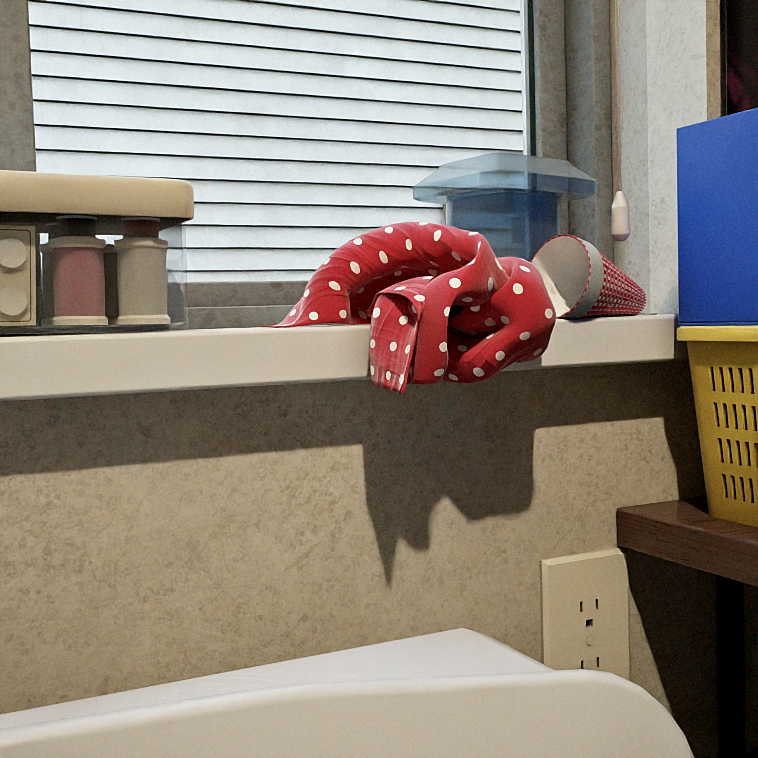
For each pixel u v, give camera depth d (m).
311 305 0.551
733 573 0.567
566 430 0.641
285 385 0.556
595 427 0.651
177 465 0.531
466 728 0.367
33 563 0.501
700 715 0.701
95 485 0.512
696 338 0.604
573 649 0.644
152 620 0.528
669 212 0.719
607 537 0.659
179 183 0.508
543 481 0.634
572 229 0.794
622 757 0.389
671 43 0.708
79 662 0.513
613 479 0.659
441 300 0.503
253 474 0.549
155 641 0.529
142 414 0.522
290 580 0.562
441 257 0.546
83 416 0.508
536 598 0.636
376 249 0.553
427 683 0.367
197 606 0.539
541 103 0.781
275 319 0.657
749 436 0.583
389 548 0.588
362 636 0.583
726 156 0.580
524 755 0.372
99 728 0.318
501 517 0.622
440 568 0.604
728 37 0.664
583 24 0.768
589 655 0.650
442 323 0.501
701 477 0.692
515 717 0.376
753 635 0.720
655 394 0.671
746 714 0.720
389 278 0.580
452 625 0.609
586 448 0.648
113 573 0.518
